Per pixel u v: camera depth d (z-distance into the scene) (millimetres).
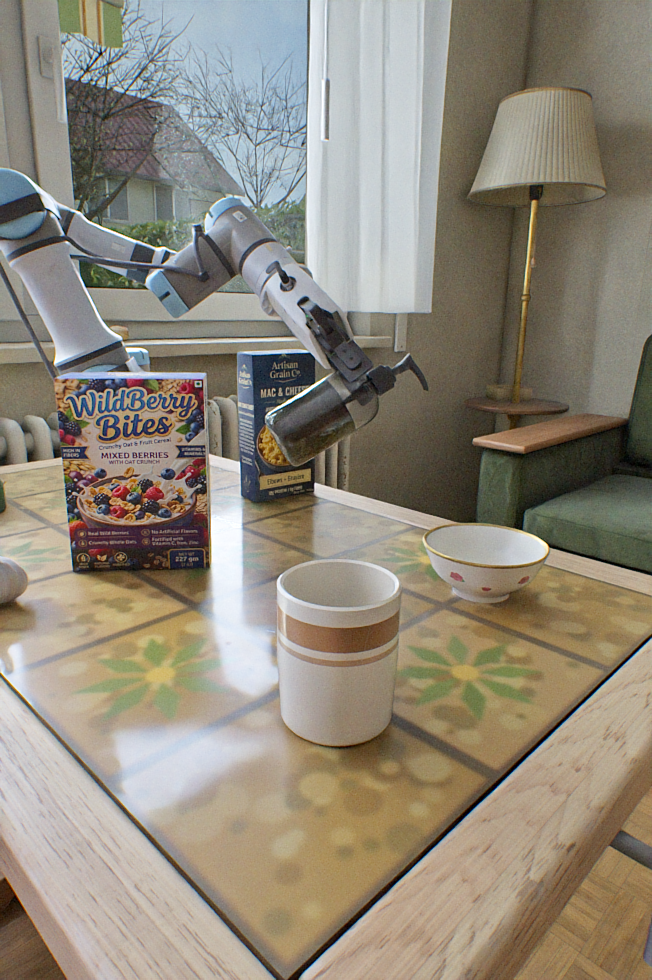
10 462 1196
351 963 268
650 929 414
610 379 2323
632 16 2071
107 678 474
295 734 414
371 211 1556
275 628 552
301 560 704
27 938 969
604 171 2213
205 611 581
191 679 474
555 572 681
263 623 561
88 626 551
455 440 2493
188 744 403
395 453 2237
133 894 298
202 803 355
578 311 2361
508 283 2534
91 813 346
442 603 605
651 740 414
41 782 368
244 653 511
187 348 1491
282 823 342
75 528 648
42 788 363
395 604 391
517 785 371
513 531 659
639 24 2061
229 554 718
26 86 1290
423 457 2362
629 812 393
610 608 599
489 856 322
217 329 1730
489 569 566
